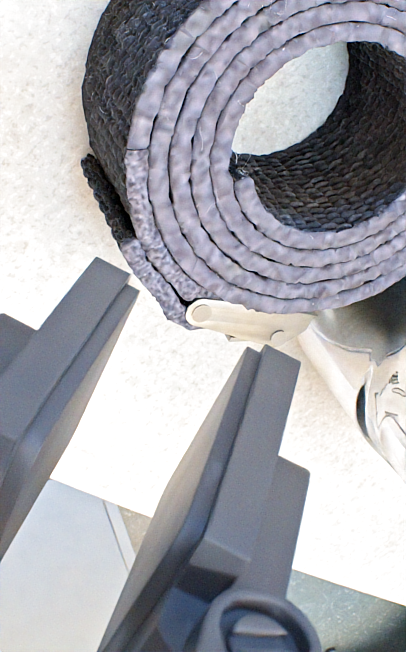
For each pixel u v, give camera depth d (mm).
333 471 386
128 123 206
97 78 233
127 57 210
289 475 106
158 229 221
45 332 94
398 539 441
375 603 2110
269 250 235
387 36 207
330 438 372
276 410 101
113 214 230
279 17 195
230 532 82
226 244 230
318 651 77
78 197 265
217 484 89
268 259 243
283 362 110
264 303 245
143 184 211
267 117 270
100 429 325
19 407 83
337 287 251
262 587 89
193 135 207
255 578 90
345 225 243
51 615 1237
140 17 211
